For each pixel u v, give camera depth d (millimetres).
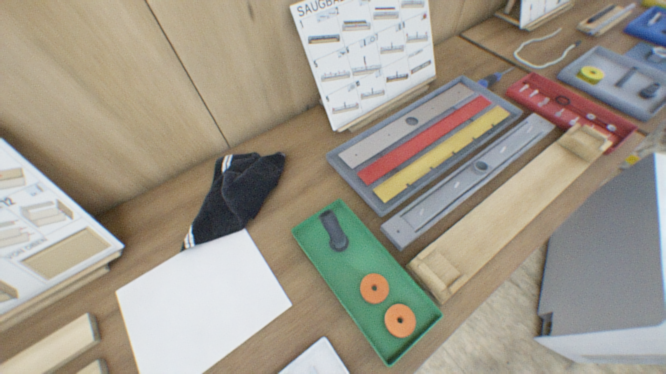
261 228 621
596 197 1226
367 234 603
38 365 471
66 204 504
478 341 1239
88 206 631
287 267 572
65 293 543
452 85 875
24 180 463
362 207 646
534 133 730
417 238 602
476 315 1297
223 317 519
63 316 527
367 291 526
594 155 674
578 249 1186
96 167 583
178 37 513
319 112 824
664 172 955
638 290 823
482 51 982
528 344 1230
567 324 1049
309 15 611
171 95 576
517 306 1315
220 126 700
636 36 1015
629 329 797
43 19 397
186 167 722
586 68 877
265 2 564
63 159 535
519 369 1180
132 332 508
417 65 826
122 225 630
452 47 998
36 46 411
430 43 822
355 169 702
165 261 583
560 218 623
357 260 574
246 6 548
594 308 956
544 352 1212
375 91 779
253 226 624
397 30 745
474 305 527
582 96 845
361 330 490
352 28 675
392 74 789
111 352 494
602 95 823
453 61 952
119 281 562
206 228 610
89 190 607
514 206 628
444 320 514
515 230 596
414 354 485
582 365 1184
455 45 1005
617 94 841
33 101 451
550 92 851
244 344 497
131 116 557
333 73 691
